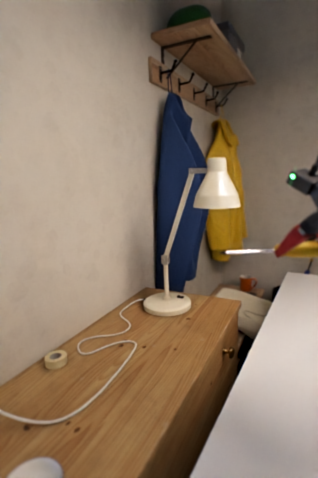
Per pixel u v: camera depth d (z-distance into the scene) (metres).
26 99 0.715
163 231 1.265
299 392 0.695
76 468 0.488
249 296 1.803
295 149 1.947
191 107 1.609
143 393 0.649
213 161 0.877
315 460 0.532
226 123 1.940
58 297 0.839
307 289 1.288
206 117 1.825
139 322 0.964
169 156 1.226
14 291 0.714
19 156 0.707
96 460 0.500
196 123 1.685
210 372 0.829
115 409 0.608
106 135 0.987
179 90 1.415
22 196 0.720
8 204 0.688
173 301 1.050
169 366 0.737
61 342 0.859
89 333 0.909
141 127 1.176
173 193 1.239
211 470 0.521
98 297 0.997
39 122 0.751
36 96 0.739
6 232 0.688
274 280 2.168
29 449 0.525
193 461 0.741
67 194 0.848
